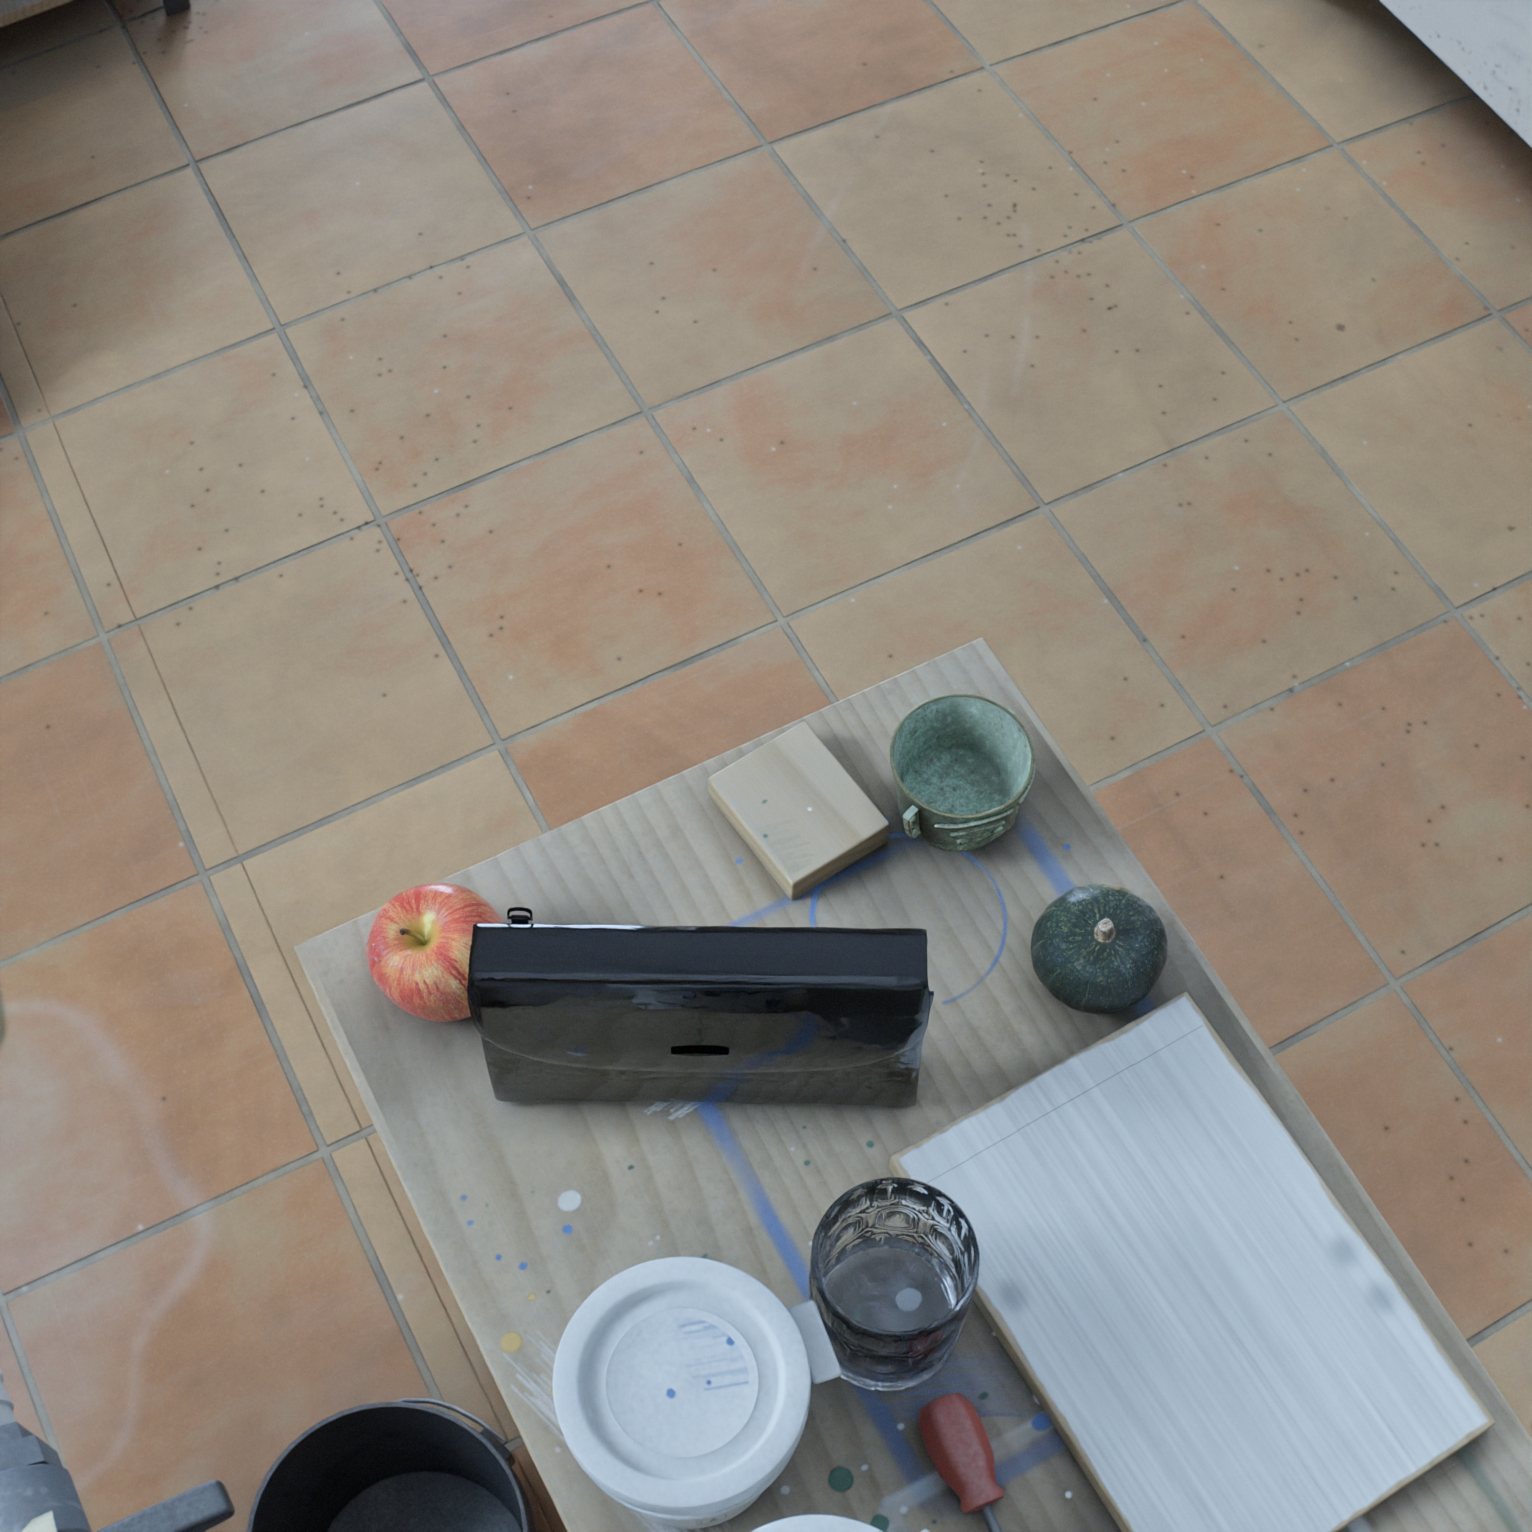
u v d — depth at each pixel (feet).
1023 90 8.587
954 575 7.285
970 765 3.945
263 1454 5.730
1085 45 8.740
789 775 3.927
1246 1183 3.520
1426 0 8.251
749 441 7.602
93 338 7.909
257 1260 6.028
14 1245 6.045
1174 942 3.818
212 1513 3.279
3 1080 6.321
